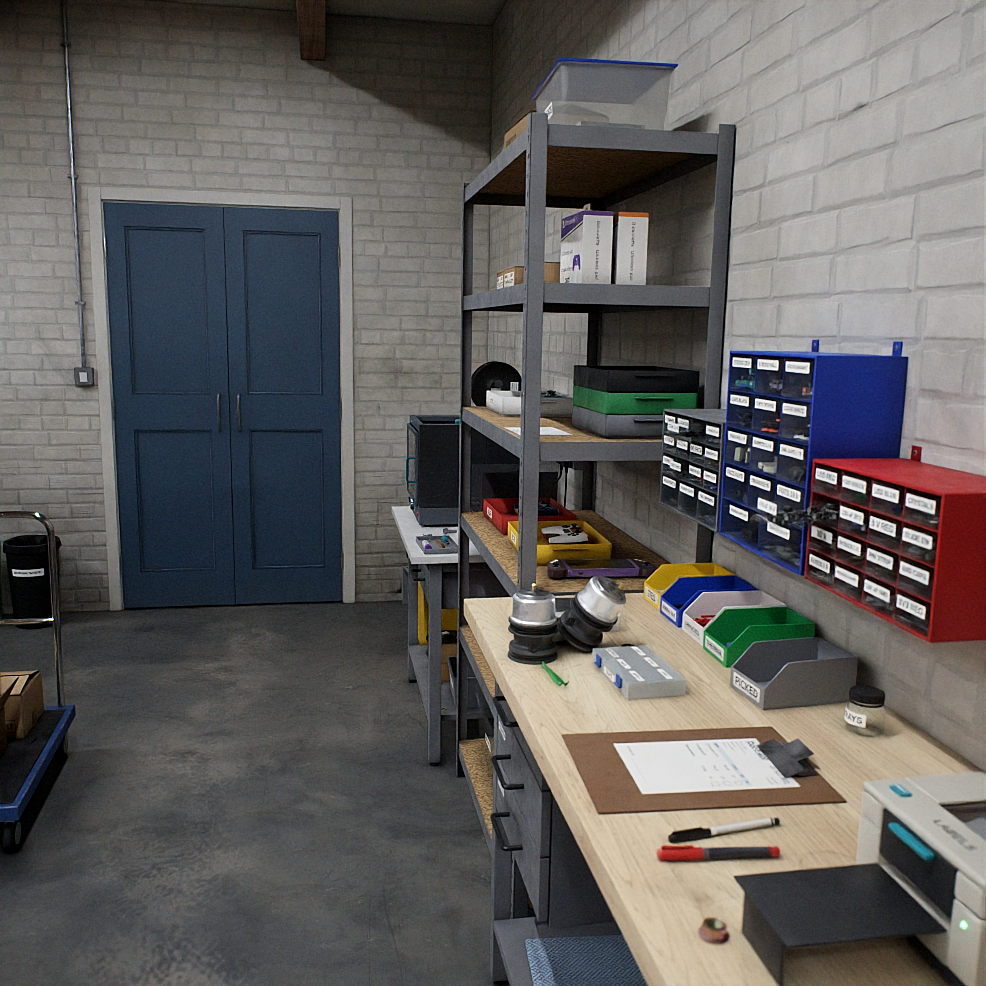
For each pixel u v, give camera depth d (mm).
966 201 1313
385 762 3290
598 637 1748
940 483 1210
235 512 5016
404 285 4971
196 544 5022
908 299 1445
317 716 3670
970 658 1318
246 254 4820
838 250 1640
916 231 1425
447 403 5117
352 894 2519
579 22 3240
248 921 2397
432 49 4798
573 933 2100
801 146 1761
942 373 1369
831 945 916
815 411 1436
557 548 2371
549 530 2617
